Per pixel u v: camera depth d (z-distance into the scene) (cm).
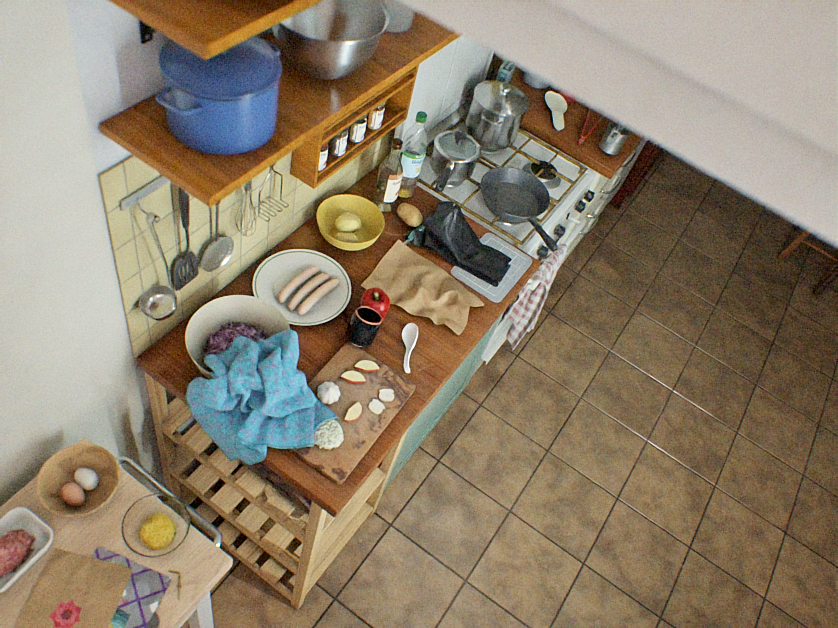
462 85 251.7
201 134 118.5
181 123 118.4
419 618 239.3
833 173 57.1
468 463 278.8
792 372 344.0
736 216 411.0
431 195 231.3
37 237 124.2
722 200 417.7
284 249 204.8
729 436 312.5
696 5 53.3
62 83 109.9
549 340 325.3
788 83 52.9
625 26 57.3
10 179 111.9
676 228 393.0
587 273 356.9
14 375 139.8
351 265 206.2
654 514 281.4
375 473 228.1
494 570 254.7
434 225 214.7
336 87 140.4
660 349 335.7
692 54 55.6
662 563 269.1
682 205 406.7
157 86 128.4
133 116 123.8
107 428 183.5
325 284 196.0
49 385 151.6
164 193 146.9
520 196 239.7
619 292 353.3
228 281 193.0
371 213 214.3
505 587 251.7
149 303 163.6
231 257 186.9
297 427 167.3
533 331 326.6
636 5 55.8
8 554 141.7
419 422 231.1
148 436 206.7
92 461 158.3
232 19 98.9
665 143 63.8
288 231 207.0
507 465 281.7
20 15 97.1
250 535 210.9
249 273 197.0
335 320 193.1
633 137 275.0
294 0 105.0
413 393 184.0
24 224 119.8
